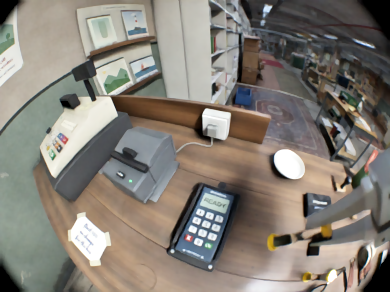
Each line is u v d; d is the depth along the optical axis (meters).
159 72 1.292
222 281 0.187
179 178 0.393
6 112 0.209
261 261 0.205
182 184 0.378
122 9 0.636
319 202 0.253
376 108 2.011
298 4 1.892
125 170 0.321
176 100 0.496
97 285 0.156
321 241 0.085
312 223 0.098
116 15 0.629
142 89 1.262
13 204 0.251
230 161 0.422
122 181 0.297
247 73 3.157
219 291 0.170
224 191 0.321
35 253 0.292
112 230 0.280
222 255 0.233
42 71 0.372
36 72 0.335
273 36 10.551
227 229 0.253
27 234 0.294
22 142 0.356
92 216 0.304
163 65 1.383
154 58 1.255
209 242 0.228
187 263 0.226
